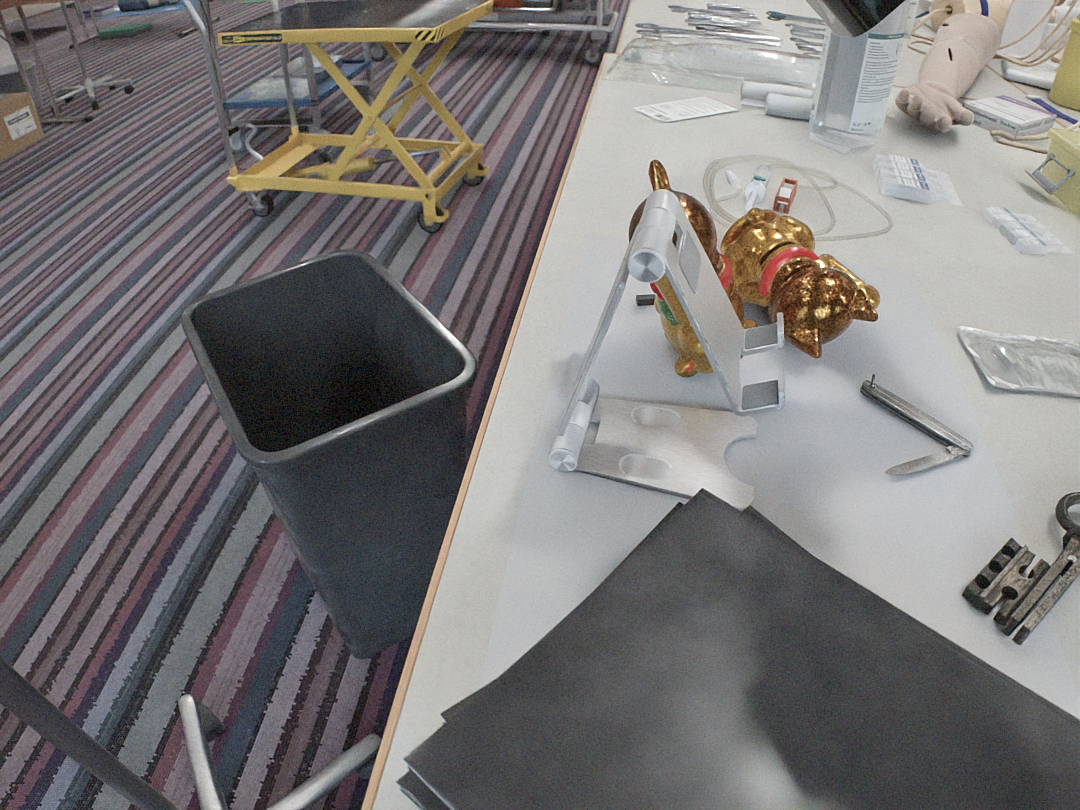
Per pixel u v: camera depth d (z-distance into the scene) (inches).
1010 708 8.65
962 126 34.26
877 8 15.78
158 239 85.58
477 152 90.35
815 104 29.06
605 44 155.91
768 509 14.02
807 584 10.51
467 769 8.41
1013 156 31.18
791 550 11.03
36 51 119.86
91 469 54.34
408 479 34.43
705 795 8.09
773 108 32.39
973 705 8.75
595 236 22.61
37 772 34.94
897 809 7.74
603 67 38.93
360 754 34.39
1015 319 19.58
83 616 43.54
